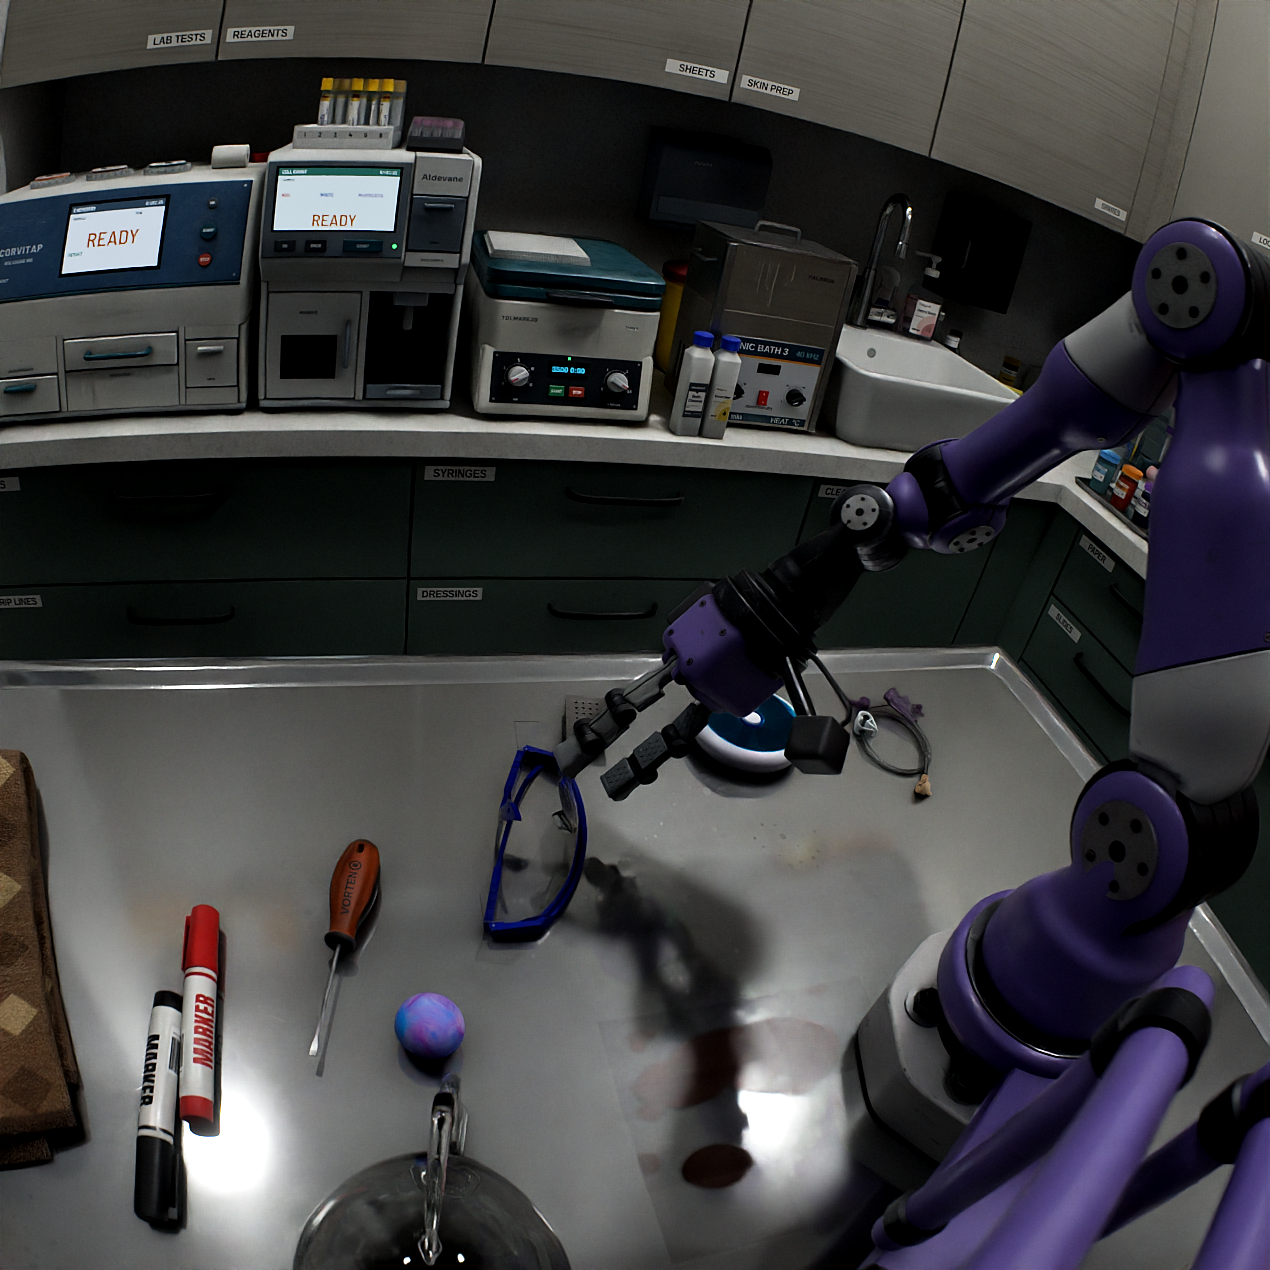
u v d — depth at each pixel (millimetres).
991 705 757
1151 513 301
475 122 1457
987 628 1847
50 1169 284
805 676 742
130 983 388
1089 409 329
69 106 1153
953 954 393
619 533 1450
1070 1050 343
